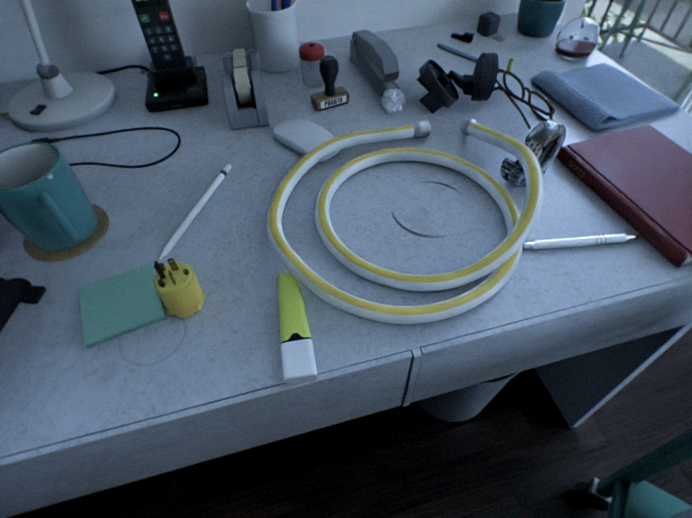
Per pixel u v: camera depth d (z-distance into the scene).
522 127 0.651
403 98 0.674
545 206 0.541
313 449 1.085
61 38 0.736
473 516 0.986
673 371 1.202
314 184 0.575
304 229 0.522
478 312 0.443
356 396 0.450
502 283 0.450
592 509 0.992
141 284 0.464
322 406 0.445
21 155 0.479
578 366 1.021
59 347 0.425
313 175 0.586
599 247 0.496
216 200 0.557
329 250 0.488
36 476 0.388
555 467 1.050
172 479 1.046
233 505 1.008
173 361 0.413
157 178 0.588
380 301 0.453
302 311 0.429
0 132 0.664
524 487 1.023
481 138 0.594
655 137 0.596
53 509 1.009
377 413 1.141
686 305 0.515
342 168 0.567
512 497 1.010
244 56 0.678
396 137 0.619
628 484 0.843
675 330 0.745
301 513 0.996
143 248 0.506
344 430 1.114
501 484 1.028
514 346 0.465
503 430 1.107
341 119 0.672
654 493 0.815
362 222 0.528
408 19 0.871
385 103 0.671
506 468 1.050
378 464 1.060
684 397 1.155
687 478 1.030
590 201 0.545
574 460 1.059
